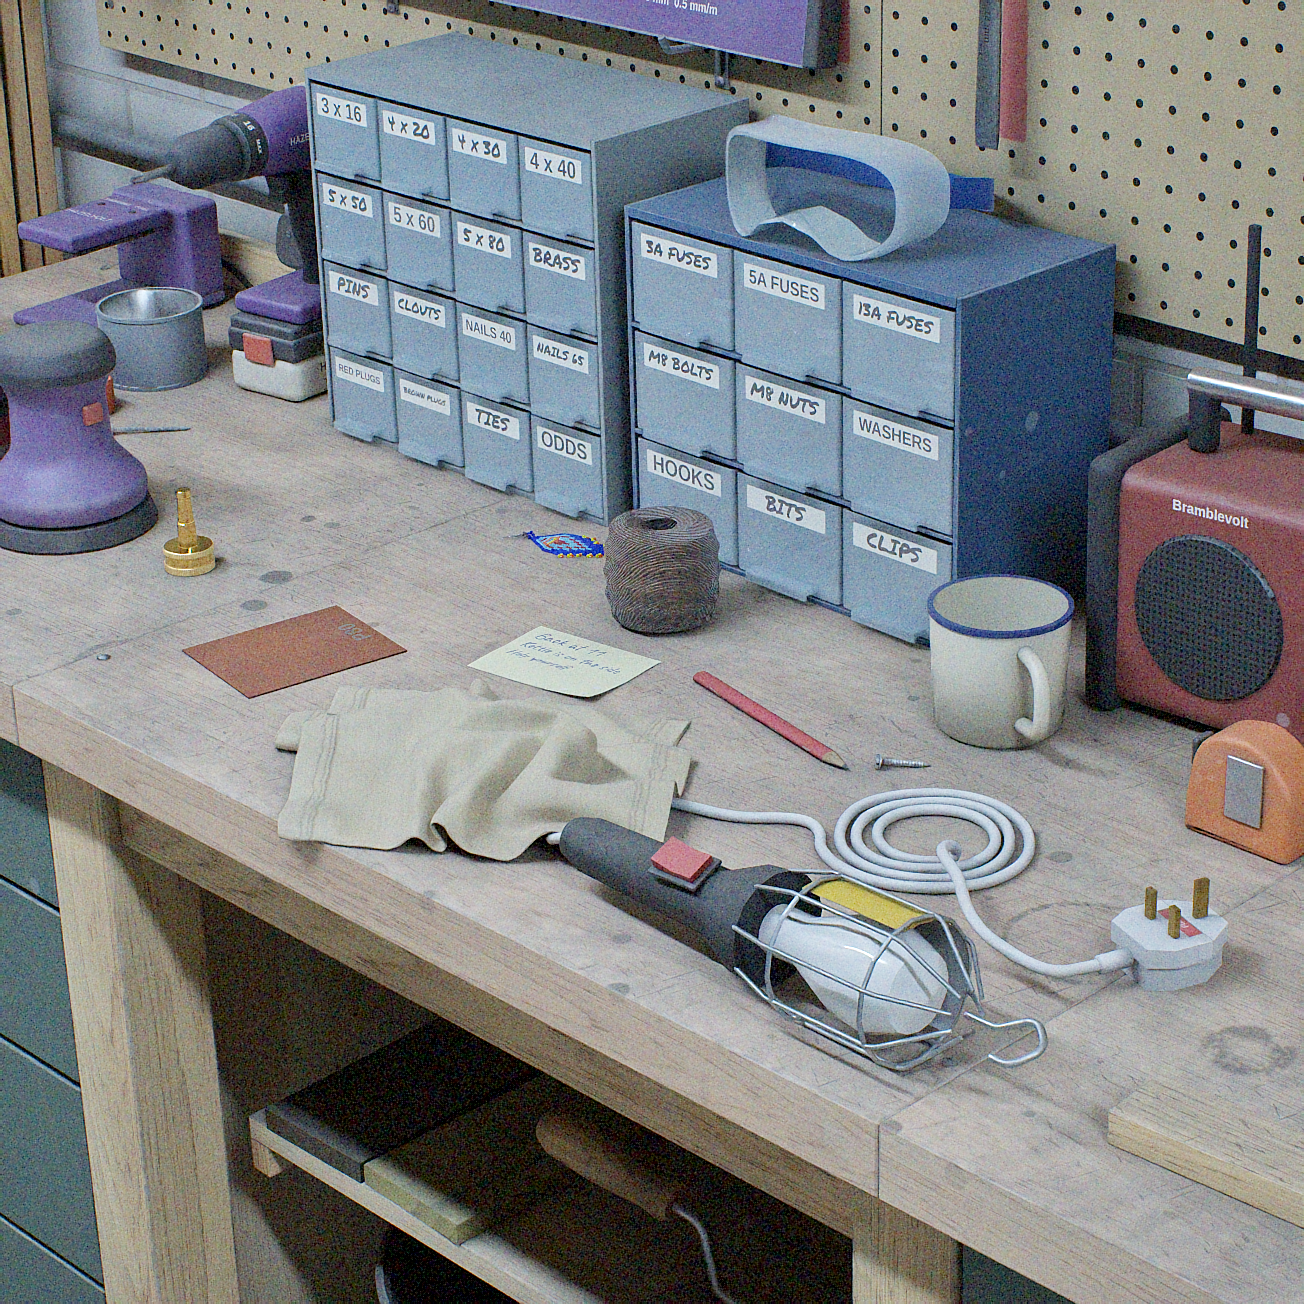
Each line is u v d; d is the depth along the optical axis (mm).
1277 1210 1441
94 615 2105
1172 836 1782
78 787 2048
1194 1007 1613
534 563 2167
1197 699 1876
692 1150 1706
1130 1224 1441
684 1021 1613
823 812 1819
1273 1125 1478
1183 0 1919
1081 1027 1598
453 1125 2158
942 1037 1578
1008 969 1652
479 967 1727
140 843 2033
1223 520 1819
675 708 1951
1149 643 1883
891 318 1956
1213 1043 1581
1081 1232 1443
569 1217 2083
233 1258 2235
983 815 1798
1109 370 2034
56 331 2204
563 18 2325
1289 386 1833
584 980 1660
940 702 1895
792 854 1774
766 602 2096
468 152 2202
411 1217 2091
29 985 2190
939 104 2087
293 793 1854
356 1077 2216
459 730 1844
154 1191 2161
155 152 2767
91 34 2817
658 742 1902
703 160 2185
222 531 2234
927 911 1552
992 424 1965
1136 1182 1472
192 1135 2172
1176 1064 1564
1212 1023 1598
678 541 2023
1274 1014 1605
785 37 2127
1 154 2818
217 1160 2196
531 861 1774
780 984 1644
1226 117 1923
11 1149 2291
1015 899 1720
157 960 2103
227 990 2254
